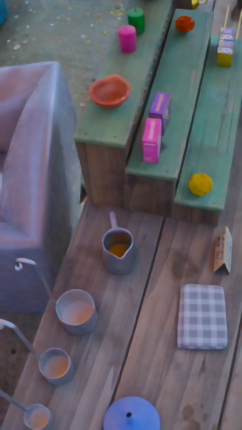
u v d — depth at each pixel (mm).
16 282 1325
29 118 1410
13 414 871
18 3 2983
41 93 1435
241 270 916
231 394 804
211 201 923
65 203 1399
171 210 985
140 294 938
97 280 973
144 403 813
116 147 871
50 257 1221
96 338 912
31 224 1198
